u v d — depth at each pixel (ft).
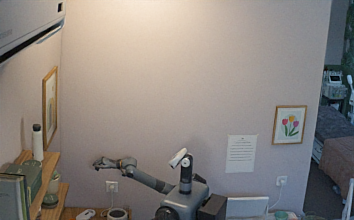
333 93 20.533
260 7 8.284
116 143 7.572
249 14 8.224
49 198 4.706
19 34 2.567
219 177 8.271
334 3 23.681
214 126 8.161
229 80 8.191
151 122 7.763
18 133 4.386
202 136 8.098
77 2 7.200
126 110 7.599
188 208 5.382
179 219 5.344
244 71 8.275
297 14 8.542
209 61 8.040
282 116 8.563
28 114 4.880
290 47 8.546
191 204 5.492
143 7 7.583
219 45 8.080
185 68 7.903
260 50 8.348
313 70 8.750
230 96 8.221
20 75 4.491
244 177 8.444
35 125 4.365
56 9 3.799
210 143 8.159
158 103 7.783
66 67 7.203
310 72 8.731
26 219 2.970
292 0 8.486
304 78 8.698
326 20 8.760
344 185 12.836
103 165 6.779
